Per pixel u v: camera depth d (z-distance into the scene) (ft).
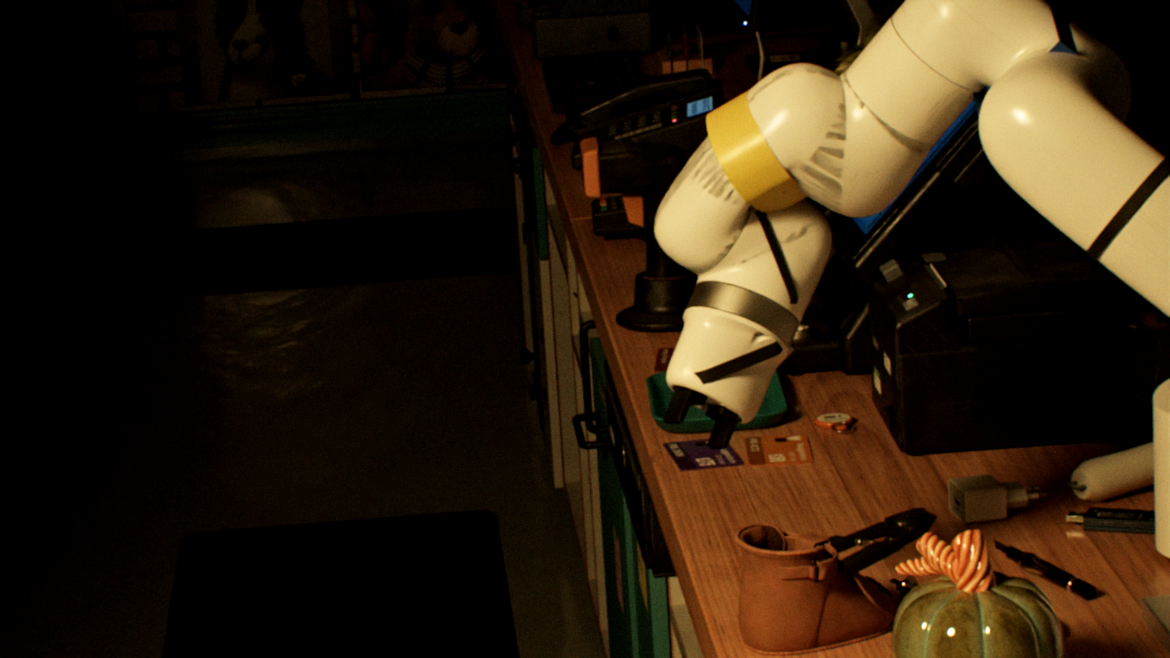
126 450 20.791
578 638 16.773
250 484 19.871
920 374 8.846
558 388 18.255
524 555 18.175
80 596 17.949
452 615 17.148
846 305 9.863
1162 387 7.942
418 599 17.427
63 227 27.762
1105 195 6.698
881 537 8.246
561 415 18.294
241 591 17.757
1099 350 8.857
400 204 27.841
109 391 22.271
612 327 10.552
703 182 7.272
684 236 7.316
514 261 25.383
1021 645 6.788
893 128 7.165
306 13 30.682
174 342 23.524
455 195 28.071
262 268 25.690
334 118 30.964
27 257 26.627
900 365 8.840
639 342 10.339
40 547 18.878
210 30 30.656
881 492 8.620
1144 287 6.746
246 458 20.439
